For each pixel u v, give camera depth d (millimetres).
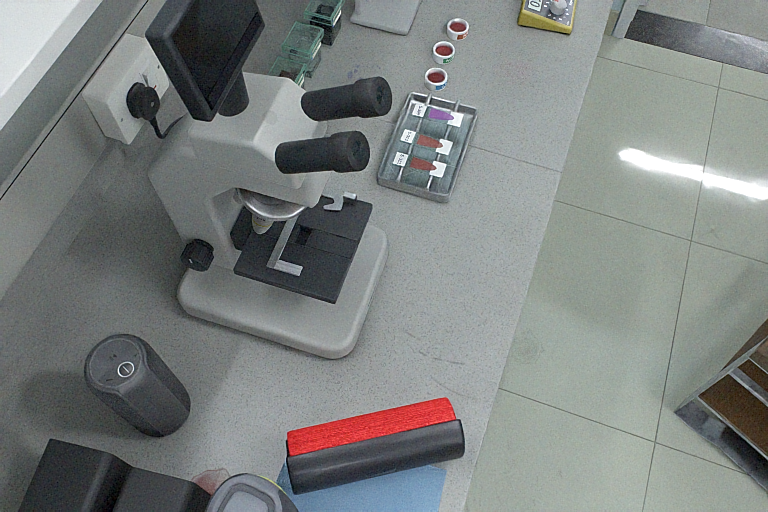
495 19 1171
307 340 852
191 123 685
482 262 952
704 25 2349
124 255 959
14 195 777
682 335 1818
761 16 2367
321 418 851
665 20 2359
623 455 1672
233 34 564
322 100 623
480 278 941
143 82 888
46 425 848
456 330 905
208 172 684
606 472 1654
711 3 2397
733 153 2095
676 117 2161
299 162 596
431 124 1061
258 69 1119
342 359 887
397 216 988
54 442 747
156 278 942
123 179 1019
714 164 2077
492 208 994
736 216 1990
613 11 2240
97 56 845
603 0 1192
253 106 623
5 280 807
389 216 988
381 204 997
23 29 516
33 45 509
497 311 918
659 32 2332
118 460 762
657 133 2132
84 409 857
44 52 513
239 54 577
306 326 859
